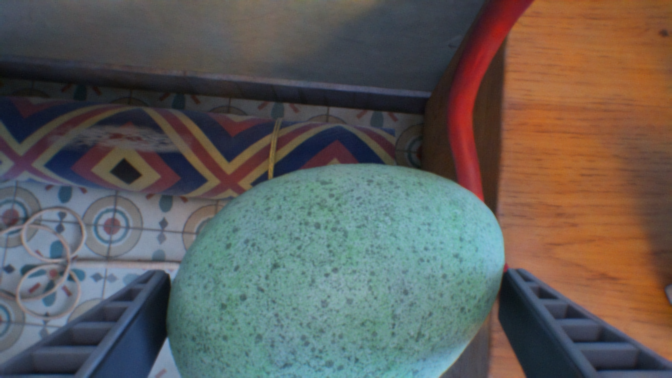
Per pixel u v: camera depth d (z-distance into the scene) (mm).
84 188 1038
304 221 99
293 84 941
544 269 407
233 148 889
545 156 418
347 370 94
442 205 106
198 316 100
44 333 1004
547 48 429
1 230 1027
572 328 97
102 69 947
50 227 1028
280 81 942
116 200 1036
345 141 898
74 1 702
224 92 1021
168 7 694
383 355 95
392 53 782
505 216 412
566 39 430
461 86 310
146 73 946
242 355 95
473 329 108
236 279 96
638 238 410
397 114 1057
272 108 1058
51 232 1021
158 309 113
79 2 704
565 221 412
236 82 951
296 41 769
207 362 99
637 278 406
